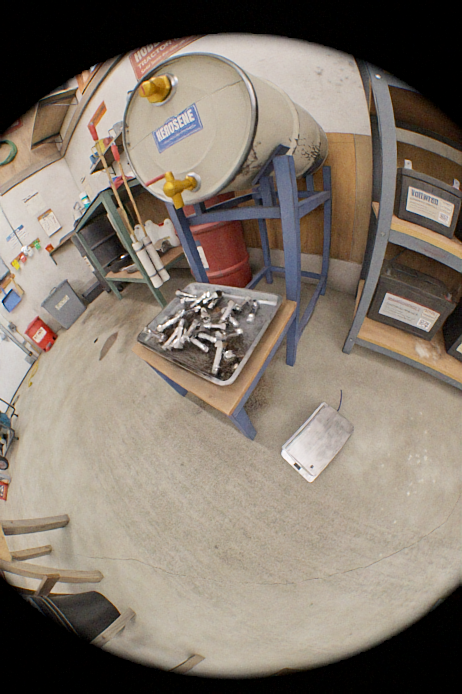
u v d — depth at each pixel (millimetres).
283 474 493
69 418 816
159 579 289
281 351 775
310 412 594
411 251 494
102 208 858
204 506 472
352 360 666
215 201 601
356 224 590
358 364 648
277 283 1084
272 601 210
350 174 417
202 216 423
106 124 396
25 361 1394
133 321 1223
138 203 1125
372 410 528
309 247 843
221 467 548
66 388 992
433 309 383
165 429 674
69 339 1456
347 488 407
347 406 567
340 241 710
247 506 452
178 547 382
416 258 497
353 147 304
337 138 304
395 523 268
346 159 368
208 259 816
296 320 515
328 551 295
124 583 251
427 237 210
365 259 674
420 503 265
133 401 790
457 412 365
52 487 534
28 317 1343
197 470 555
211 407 693
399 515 279
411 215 240
